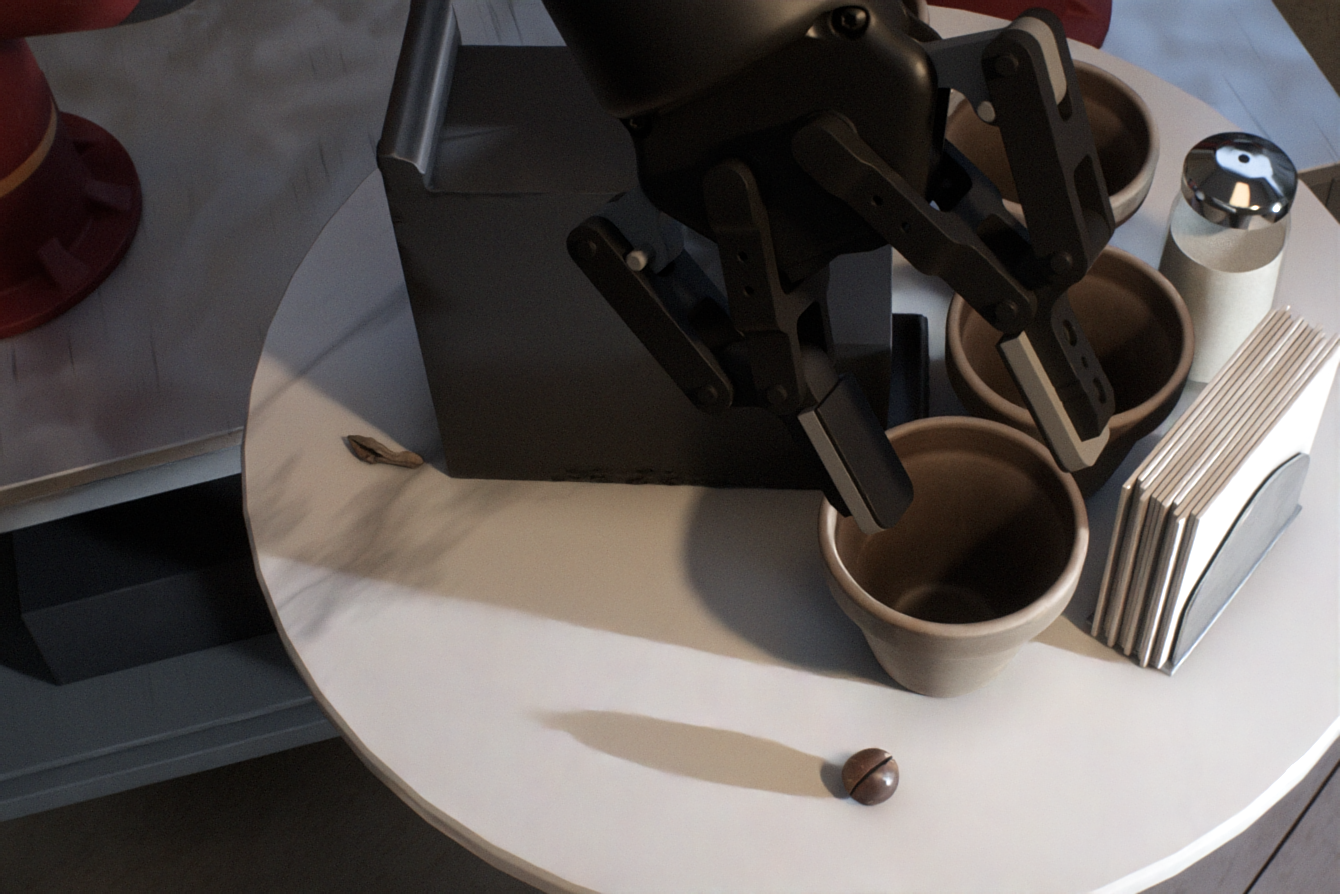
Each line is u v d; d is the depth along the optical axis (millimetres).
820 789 936
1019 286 487
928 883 907
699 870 915
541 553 1019
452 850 1718
